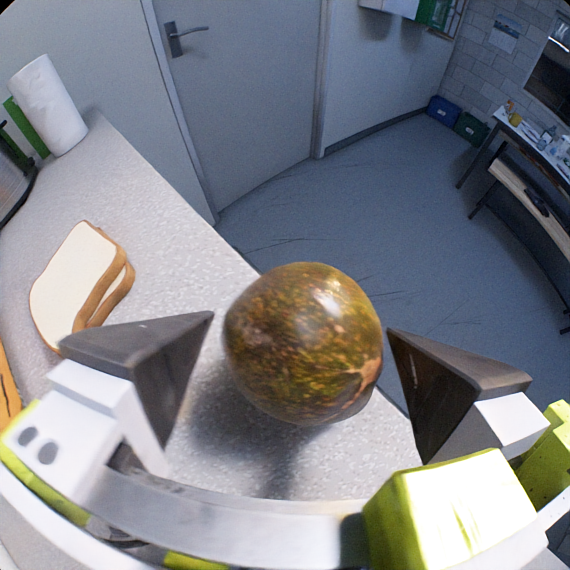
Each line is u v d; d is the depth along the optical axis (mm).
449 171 1593
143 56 381
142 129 596
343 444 130
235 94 790
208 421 135
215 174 1097
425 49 1104
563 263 1282
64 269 149
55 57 183
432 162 1622
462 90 1627
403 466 121
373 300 1134
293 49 732
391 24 748
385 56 1002
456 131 1937
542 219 862
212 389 143
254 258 1220
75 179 242
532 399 868
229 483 118
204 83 654
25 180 226
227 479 119
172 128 683
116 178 230
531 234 1382
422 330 1072
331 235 1279
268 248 1244
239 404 140
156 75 468
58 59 195
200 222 195
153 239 189
